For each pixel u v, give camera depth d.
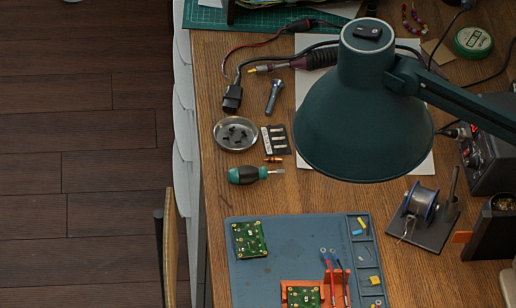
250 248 1.671
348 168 1.194
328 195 1.754
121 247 2.601
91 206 2.672
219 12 1.998
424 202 1.669
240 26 1.976
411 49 1.922
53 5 3.092
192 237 2.302
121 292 2.526
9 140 2.795
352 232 1.703
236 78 1.885
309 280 1.653
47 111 2.854
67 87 2.905
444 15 2.000
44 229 2.630
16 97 2.883
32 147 2.782
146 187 2.708
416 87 1.148
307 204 1.743
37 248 2.598
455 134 1.776
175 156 2.428
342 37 1.145
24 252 2.591
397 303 1.634
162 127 2.824
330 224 1.716
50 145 2.786
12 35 3.019
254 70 1.888
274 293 1.639
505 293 1.628
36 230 2.628
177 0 2.087
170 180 2.721
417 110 1.194
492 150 1.690
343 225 1.715
